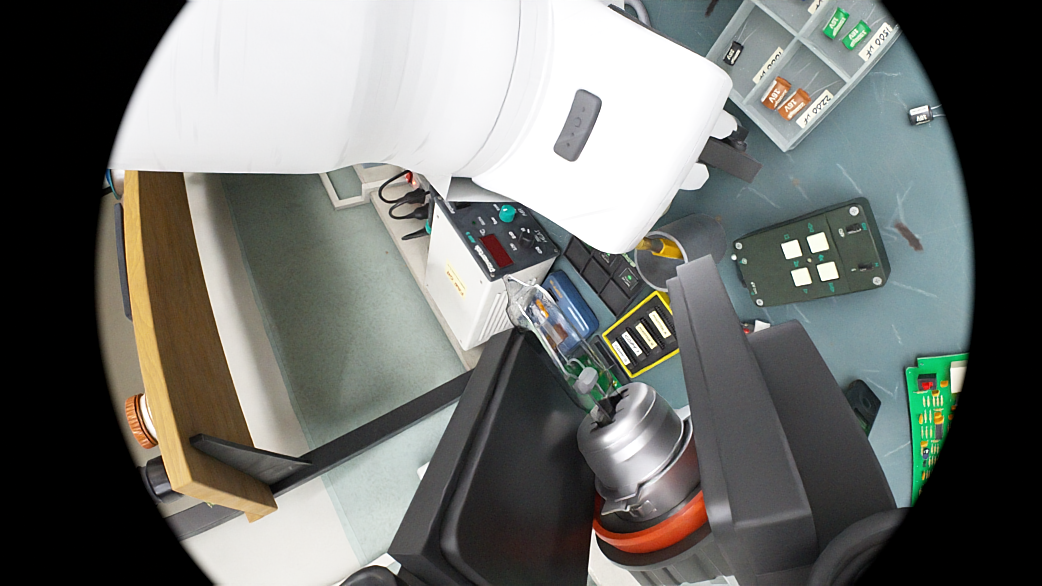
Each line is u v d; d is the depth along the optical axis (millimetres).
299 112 81
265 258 677
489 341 66
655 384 479
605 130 112
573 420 69
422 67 94
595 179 118
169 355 273
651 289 436
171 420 232
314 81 78
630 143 109
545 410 61
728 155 201
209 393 349
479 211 530
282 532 468
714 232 336
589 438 60
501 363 59
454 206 519
